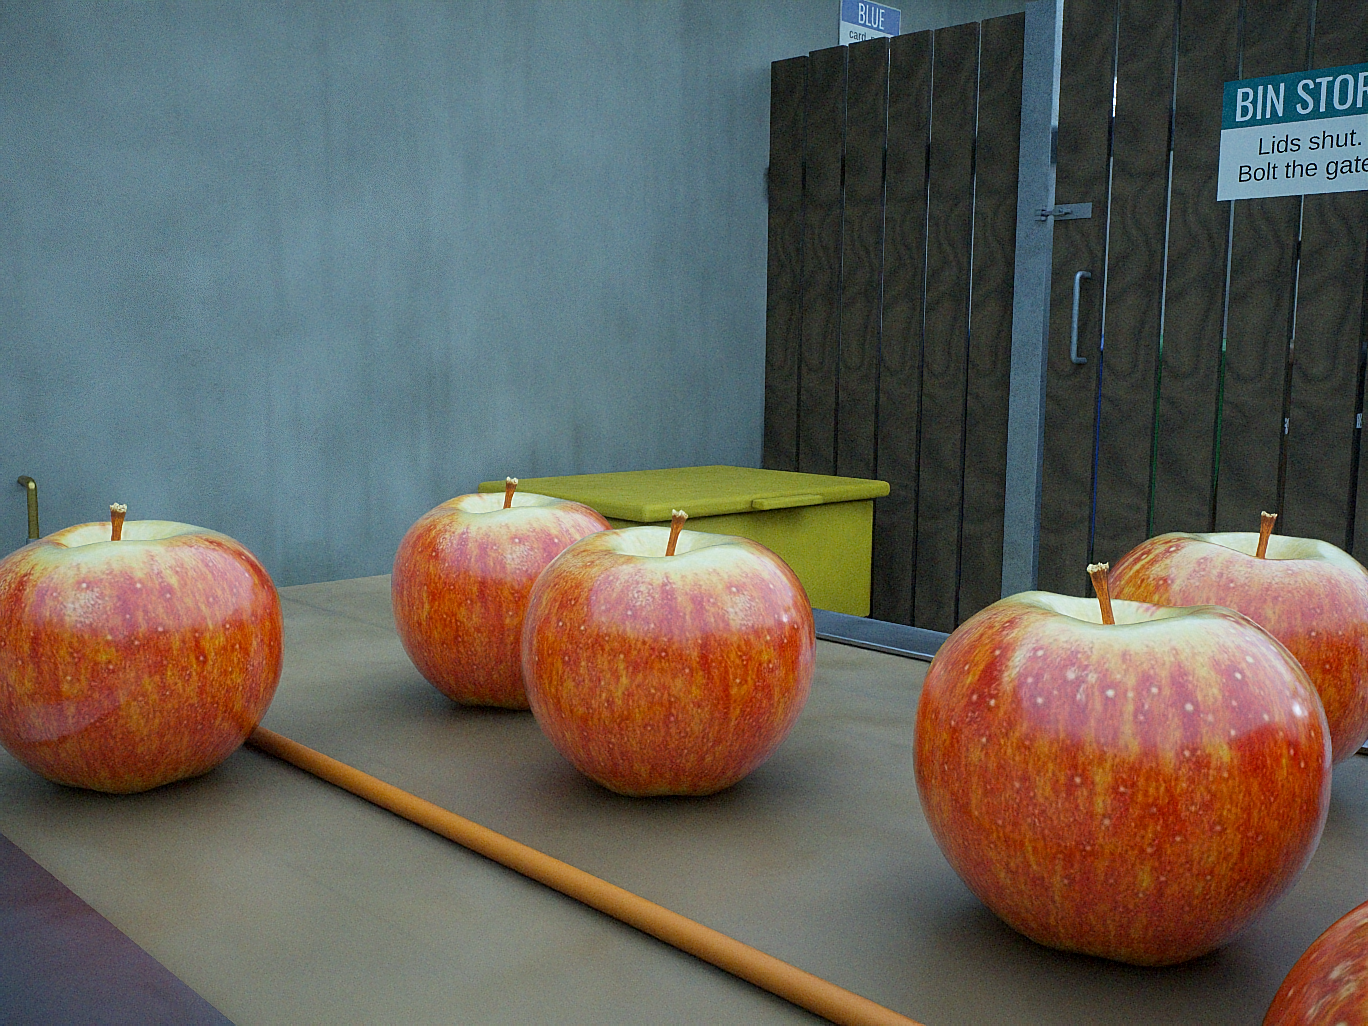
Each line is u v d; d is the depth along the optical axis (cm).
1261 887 23.9
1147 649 24.2
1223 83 228.3
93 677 32.2
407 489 250.0
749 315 310.4
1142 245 241.0
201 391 220.5
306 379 233.5
